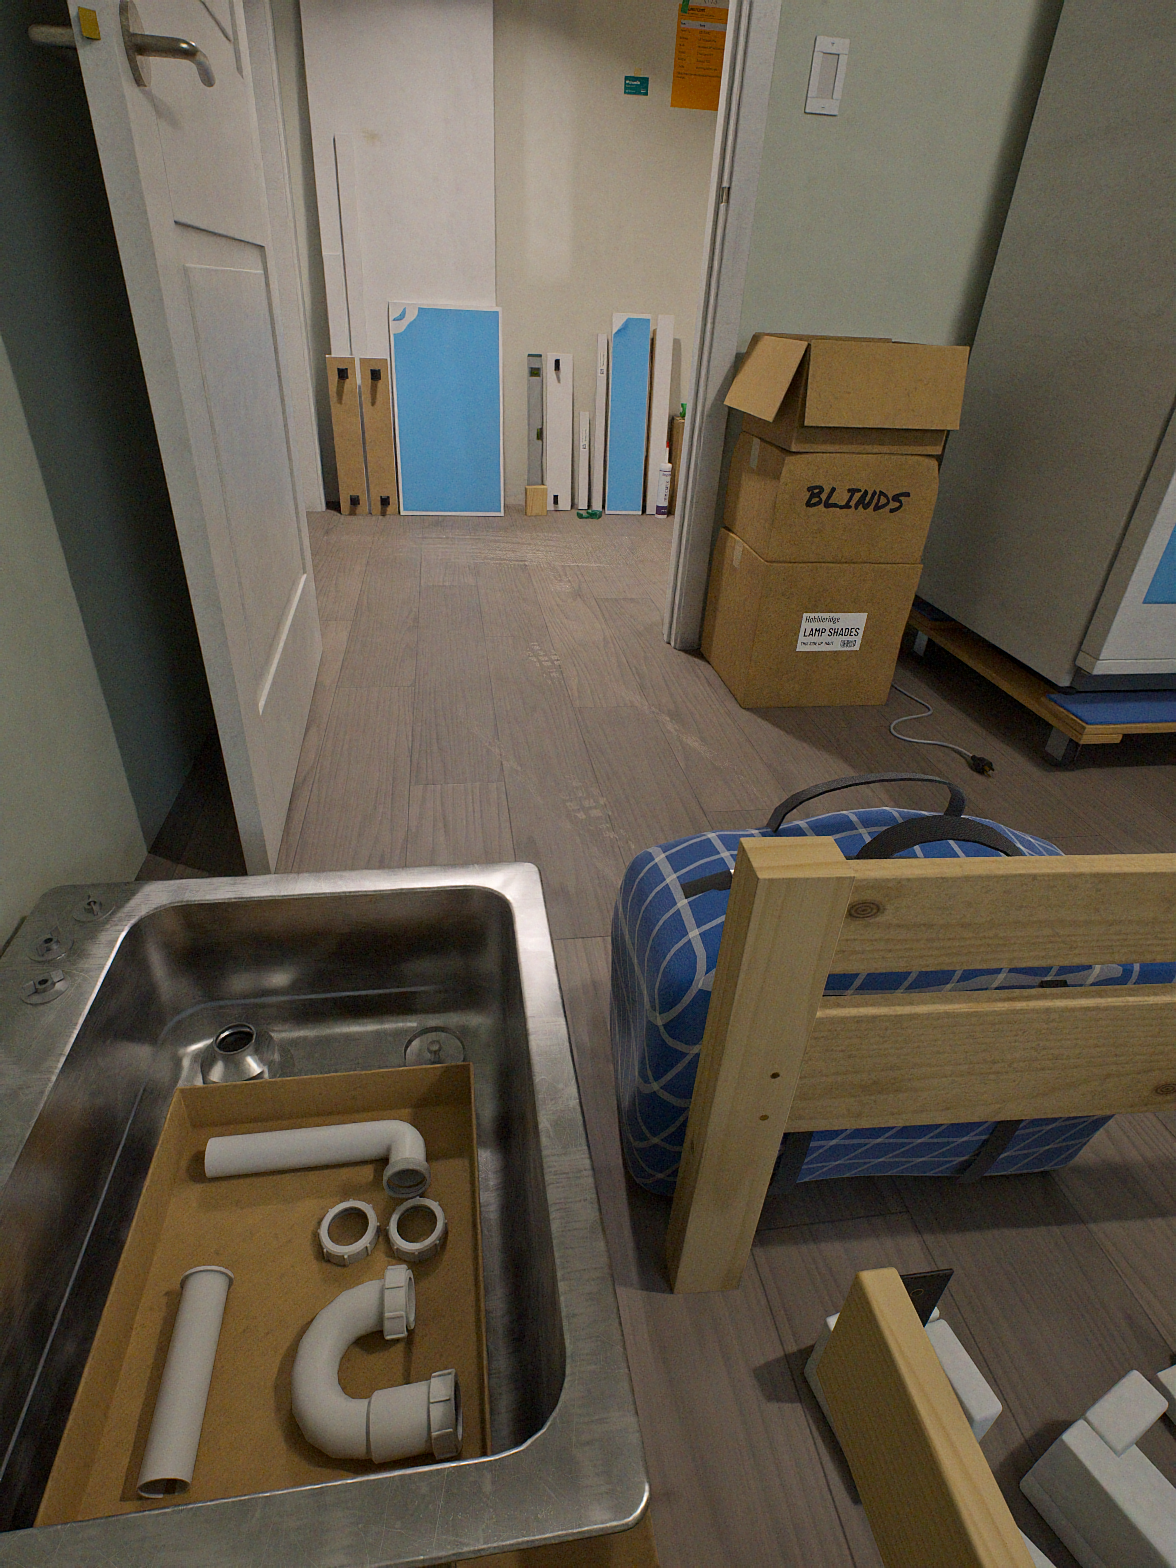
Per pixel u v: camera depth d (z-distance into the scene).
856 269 1.785
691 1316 0.754
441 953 0.987
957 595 1.932
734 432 1.927
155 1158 0.777
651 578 2.734
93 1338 0.698
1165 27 1.333
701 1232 0.717
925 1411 0.405
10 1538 0.443
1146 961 0.603
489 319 3.086
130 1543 0.444
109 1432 0.645
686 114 2.972
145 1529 0.449
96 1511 0.604
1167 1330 0.762
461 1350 0.706
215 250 1.141
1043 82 1.601
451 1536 0.452
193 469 0.940
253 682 1.193
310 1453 0.640
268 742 1.281
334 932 0.949
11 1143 0.643
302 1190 0.824
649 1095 0.744
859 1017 0.606
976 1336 0.750
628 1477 0.478
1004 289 1.733
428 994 1.014
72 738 1.071
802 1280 0.786
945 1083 0.657
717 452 1.932
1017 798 1.592
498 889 0.943
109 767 1.183
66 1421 0.647
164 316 0.860
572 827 1.436
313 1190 0.825
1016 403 1.710
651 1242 0.811
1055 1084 0.672
